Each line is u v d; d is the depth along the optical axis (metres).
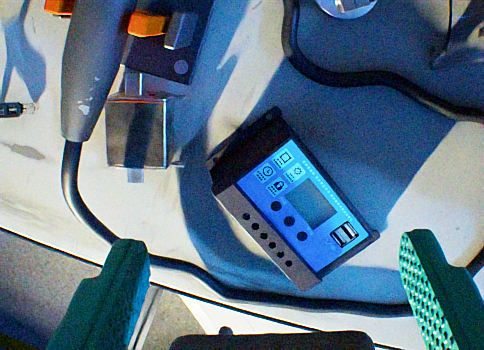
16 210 0.377
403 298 0.387
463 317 0.115
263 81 0.336
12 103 0.337
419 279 0.142
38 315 1.499
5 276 1.457
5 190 0.372
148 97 0.319
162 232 0.376
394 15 0.317
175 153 0.356
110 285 0.138
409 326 0.396
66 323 0.122
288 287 0.387
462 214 0.361
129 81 0.323
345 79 0.323
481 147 0.343
